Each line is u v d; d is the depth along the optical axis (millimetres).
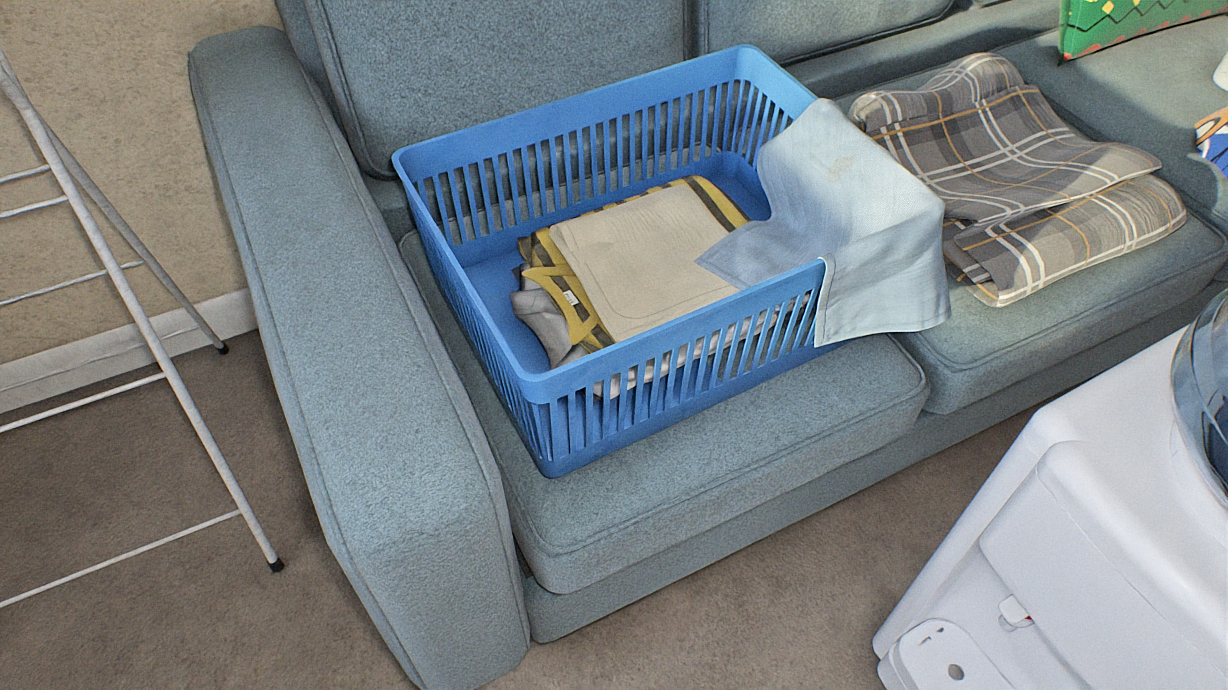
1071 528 700
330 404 719
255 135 965
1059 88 1345
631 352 741
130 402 1447
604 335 890
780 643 1183
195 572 1246
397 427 704
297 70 1069
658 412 863
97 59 1116
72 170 956
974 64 1207
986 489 822
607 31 1134
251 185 909
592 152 1029
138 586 1231
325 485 683
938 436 1173
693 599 1224
